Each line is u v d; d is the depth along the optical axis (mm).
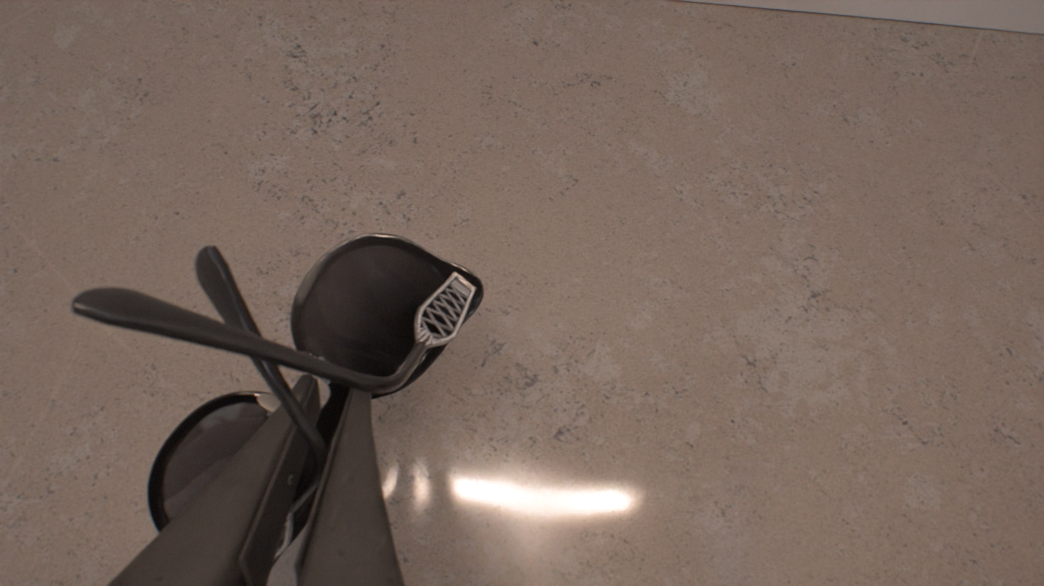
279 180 303
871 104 331
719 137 320
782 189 310
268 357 102
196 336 95
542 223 299
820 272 294
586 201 304
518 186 306
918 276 295
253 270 286
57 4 338
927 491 260
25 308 276
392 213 298
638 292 288
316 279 200
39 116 312
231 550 112
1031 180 317
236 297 118
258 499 123
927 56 344
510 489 255
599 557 247
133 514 247
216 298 119
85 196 297
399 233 295
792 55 341
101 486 250
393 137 314
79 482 251
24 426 258
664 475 259
